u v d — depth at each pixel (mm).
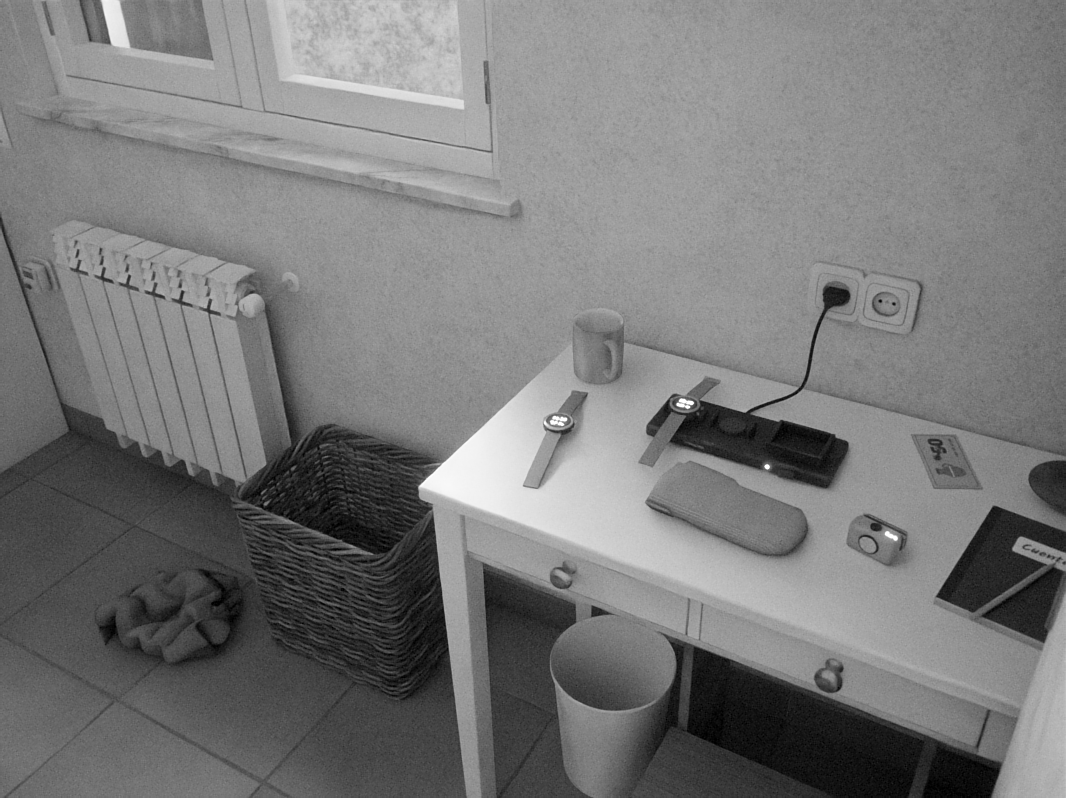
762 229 1504
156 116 2124
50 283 2557
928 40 1264
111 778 1914
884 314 1464
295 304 2130
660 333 1690
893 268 1431
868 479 1390
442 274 1875
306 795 1872
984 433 1483
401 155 1858
